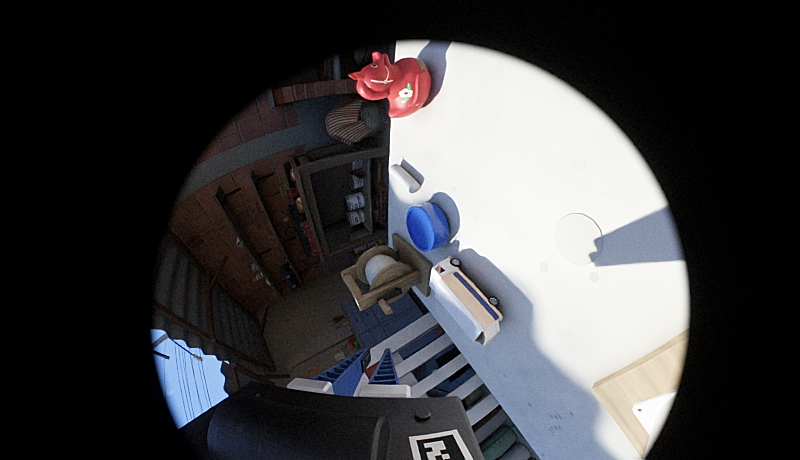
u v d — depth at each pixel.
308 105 0.853
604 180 0.080
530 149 0.115
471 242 0.247
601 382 0.137
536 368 0.237
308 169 1.013
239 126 0.655
